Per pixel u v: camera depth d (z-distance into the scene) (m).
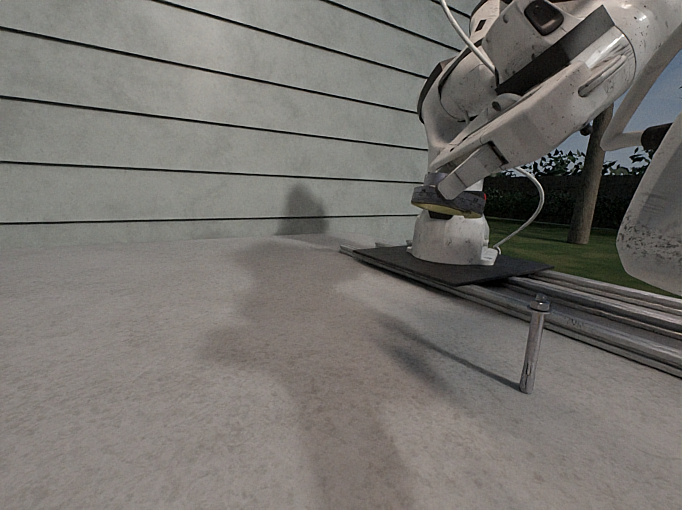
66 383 0.261
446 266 0.598
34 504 0.163
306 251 0.829
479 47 0.513
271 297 0.478
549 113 0.209
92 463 0.188
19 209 0.816
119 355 0.305
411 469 0.191
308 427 0.222
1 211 0.799
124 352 0.311
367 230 1.409
